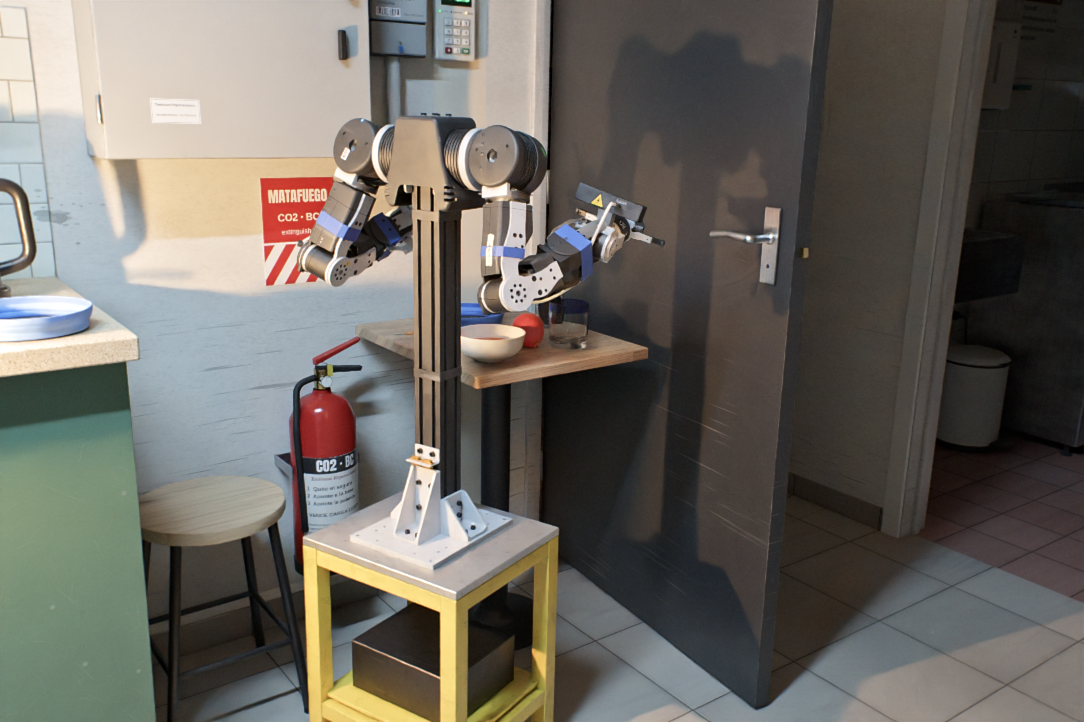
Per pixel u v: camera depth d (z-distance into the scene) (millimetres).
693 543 2215
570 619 2447
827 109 2975
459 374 1766
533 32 2459
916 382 2842
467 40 2325
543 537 1819
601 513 2544
